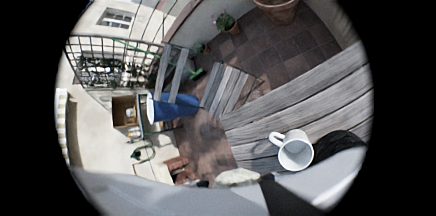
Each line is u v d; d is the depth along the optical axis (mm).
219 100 698
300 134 165
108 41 1438
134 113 1487
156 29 2662
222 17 981
